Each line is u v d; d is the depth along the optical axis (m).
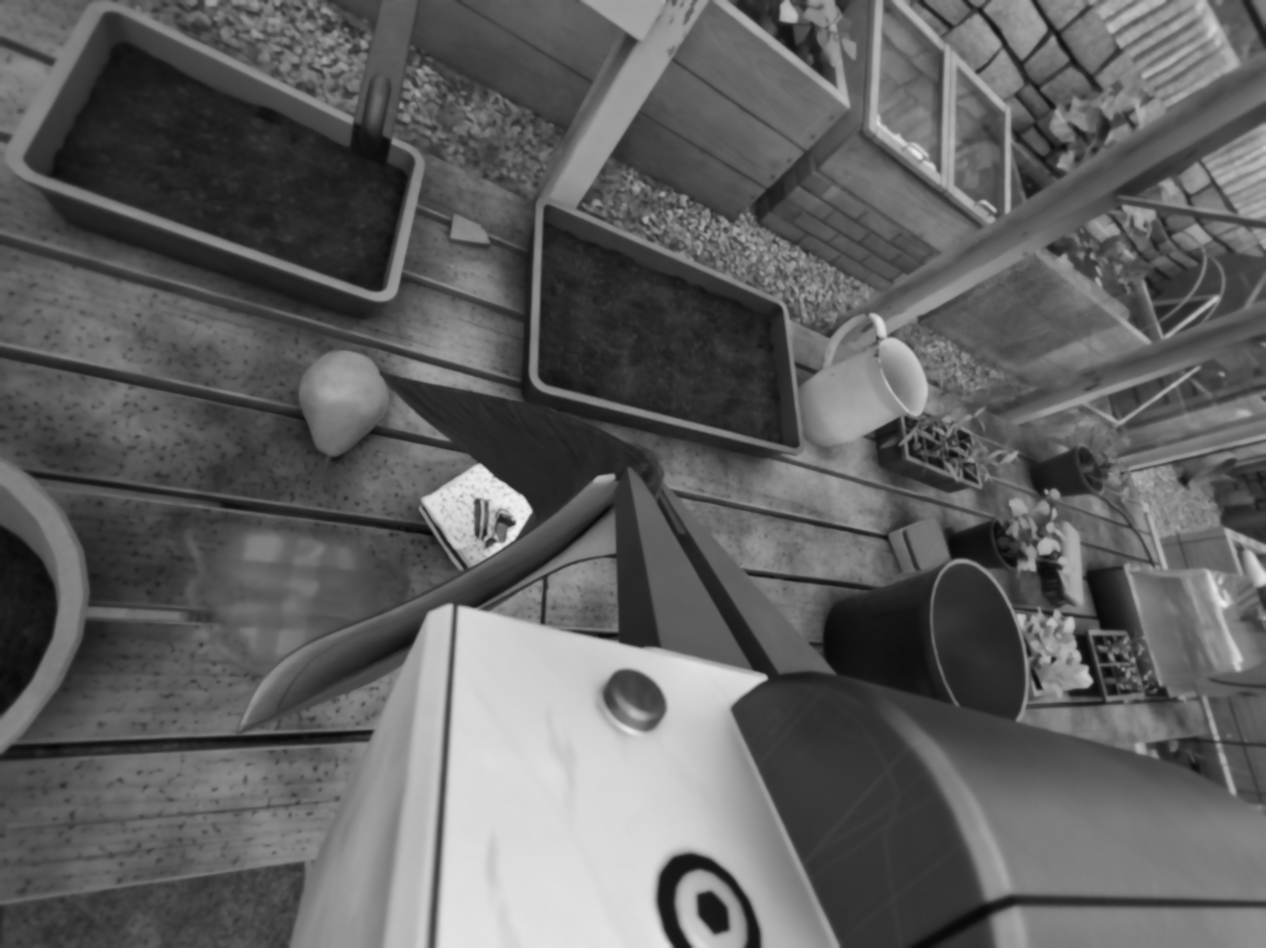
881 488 0.896
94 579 0.364
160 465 0.399
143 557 0.380
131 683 0.360
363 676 0.276
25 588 0.312
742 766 0.051
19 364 0.373
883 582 0.812
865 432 0.767
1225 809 0.059
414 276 0.547
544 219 0.604
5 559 0.311
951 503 0.977
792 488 0.760
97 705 0.350
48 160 0.381
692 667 0.061
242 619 0.399
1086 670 0.935
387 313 0.520
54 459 0.370
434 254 0.563
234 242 0.433
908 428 0.866
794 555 0.727
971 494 1.024
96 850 0.333
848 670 0.670
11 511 0.294
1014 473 1.143
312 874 0.060
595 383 0.585
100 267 0.418
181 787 0.360
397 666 0.337
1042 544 0.826
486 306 0.591
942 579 0.682
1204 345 1.020
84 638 0.354
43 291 0.390
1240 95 0.590
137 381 0.416
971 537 0.895
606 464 0.199
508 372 0.572
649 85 0.561
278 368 0.458
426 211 0.574
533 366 0.522
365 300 0.456
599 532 0.176
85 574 0.280
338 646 0.275
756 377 0.732
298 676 0.283
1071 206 0.714
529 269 0.599
